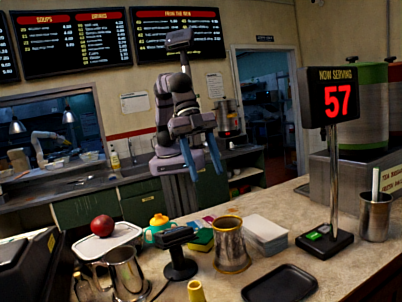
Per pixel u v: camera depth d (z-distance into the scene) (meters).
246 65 6.289
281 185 1.158
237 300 0.501
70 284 0.610
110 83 2.255
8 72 1.820
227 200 2.330
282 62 5.065
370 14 2.206
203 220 0.927
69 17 1.951
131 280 0.529
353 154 0.759
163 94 0.927
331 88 0.499
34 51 1.879
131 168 2.322
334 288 0.478
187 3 2.442
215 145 0.655
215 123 0.658
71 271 0.661
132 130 2.408
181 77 0.642
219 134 2.598
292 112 3.712
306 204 0.910
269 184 3.788
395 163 0.757
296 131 3.475
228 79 2.771
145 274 0.639
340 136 0.781
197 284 0.449
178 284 0.583
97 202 1.855
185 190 1.372
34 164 6.106
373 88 0.685
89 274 0.660
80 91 2.172
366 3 2.213
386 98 0.704
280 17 2.967
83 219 1.823
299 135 3.436
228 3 2.638
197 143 1.302
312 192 0.920
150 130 2.484
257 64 5.865
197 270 0.631
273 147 5.473
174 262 0.618
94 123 9.697
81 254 0.646
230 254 0.593
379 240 0.591
